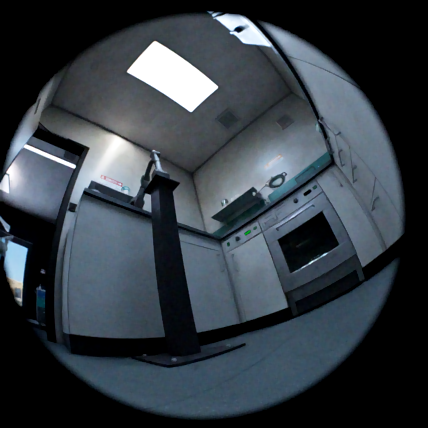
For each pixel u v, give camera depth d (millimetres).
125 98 2021
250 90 2251
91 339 593
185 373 319
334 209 1075
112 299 754
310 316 741
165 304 716
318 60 325
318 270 1029
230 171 2786
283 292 1163
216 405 125
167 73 1858
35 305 2281
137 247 1049
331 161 1122
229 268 1574
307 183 1268
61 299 884
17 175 2192
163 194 1042
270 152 2334
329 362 133
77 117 1942
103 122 2217
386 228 599
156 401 145
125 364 437
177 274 795
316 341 267
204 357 483
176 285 757
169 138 2768
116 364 419
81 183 1598
